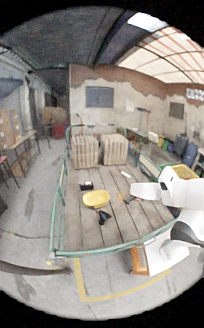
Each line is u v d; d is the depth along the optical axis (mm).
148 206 718
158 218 599
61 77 2829
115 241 496
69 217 661
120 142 1122
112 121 3198
